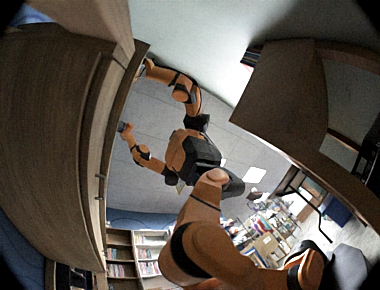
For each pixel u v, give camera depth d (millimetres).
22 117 72
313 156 155
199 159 652
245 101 336
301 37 171
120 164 2015
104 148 324
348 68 104
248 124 310
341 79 161
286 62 224
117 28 82
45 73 75
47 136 115
